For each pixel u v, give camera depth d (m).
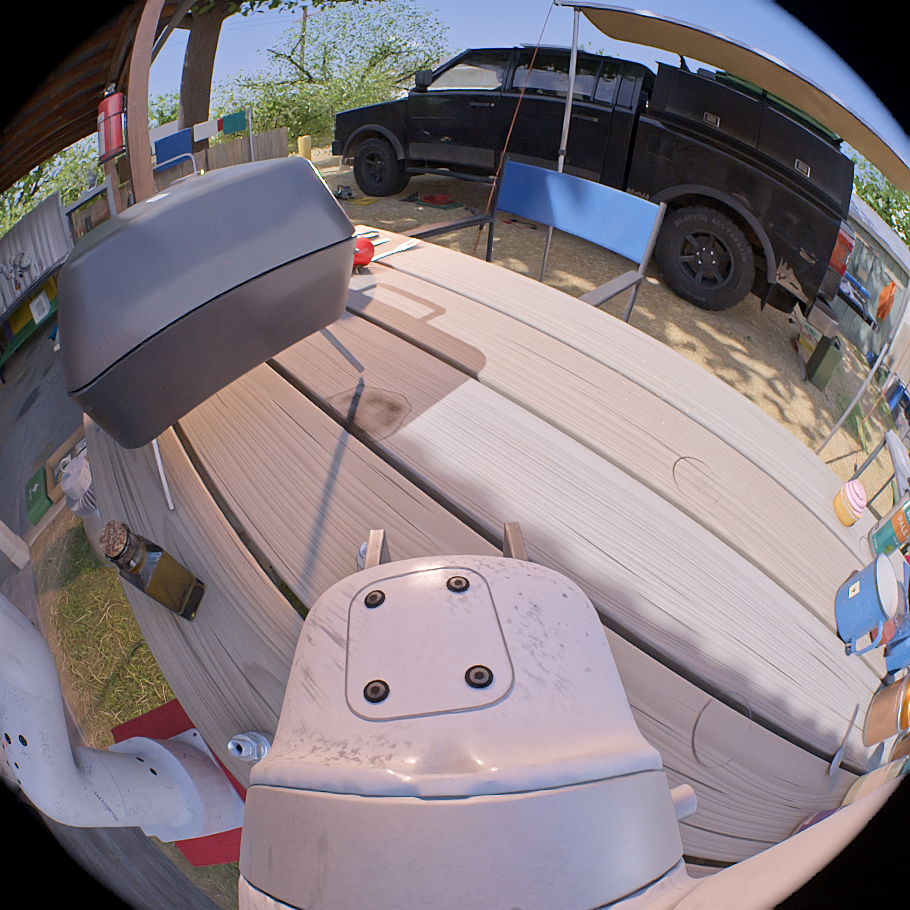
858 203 1.794
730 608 0.258
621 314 2.069
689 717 0.200
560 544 0.303
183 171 3.388
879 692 0.120
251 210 0.217
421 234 0.974
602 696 0.053
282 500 0.315
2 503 0.902
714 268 2.102
